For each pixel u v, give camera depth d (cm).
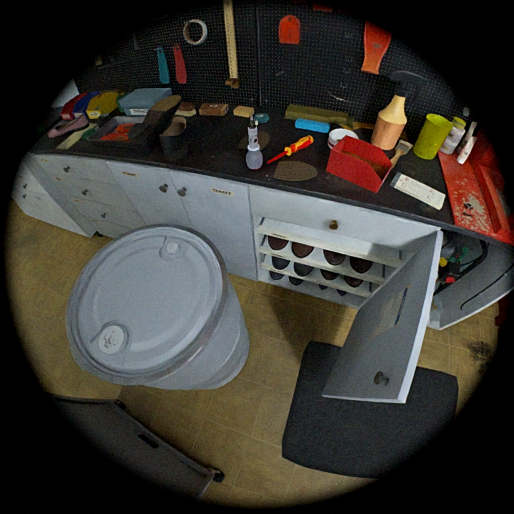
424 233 59.7
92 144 82.1
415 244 64.3
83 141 84.5
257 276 124.3
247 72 79.8
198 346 49.5
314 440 94.3
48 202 126.9
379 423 96.1
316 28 60.3
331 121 79.8
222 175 67.3
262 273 125.8
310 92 78.6
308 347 117.8
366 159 64.6
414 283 57.4
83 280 60.5
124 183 88.4
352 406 101.2
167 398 106.3
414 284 57.1
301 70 73.1
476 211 55.1
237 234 92.5
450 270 87.5
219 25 66.9
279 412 102.1
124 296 57.2
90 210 122.8
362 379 59.1
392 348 51.0
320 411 101.0
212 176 69.0
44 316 130.3
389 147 70.7
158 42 76.2
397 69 62.1
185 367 53.1
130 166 78.0
